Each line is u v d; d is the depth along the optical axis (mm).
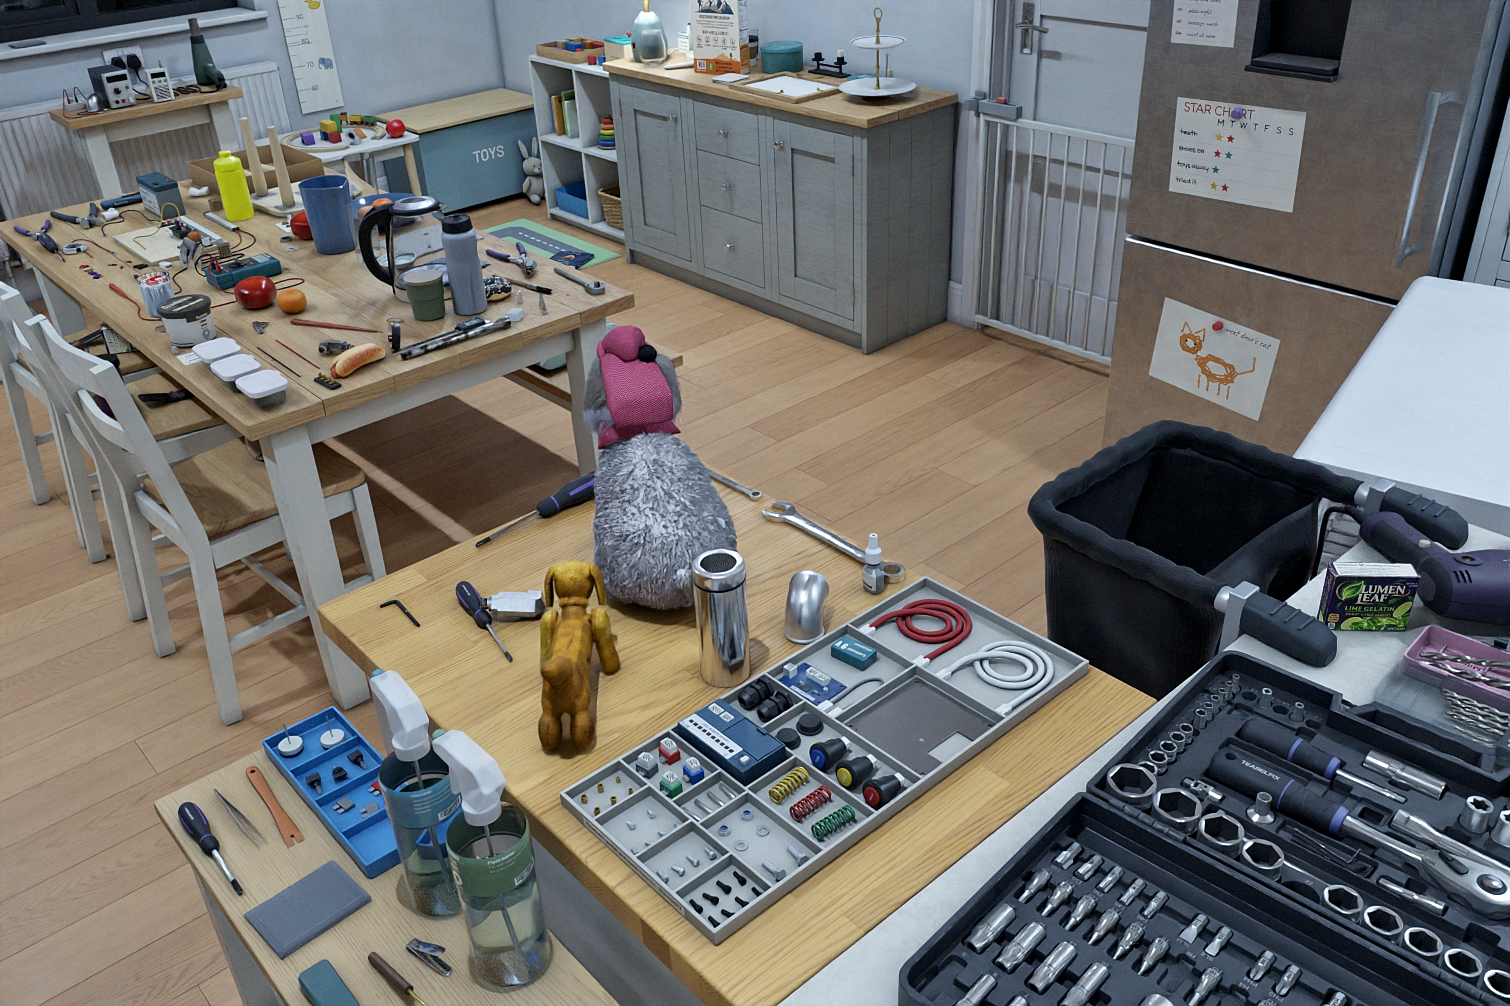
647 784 1200
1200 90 2743
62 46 4891
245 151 3870
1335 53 2580
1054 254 4189
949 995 967
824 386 4093
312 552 2576
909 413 3897
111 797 2575
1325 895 1003
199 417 3058
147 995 2147
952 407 3919
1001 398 3956
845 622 1436
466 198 5847
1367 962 966
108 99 4765
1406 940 963
